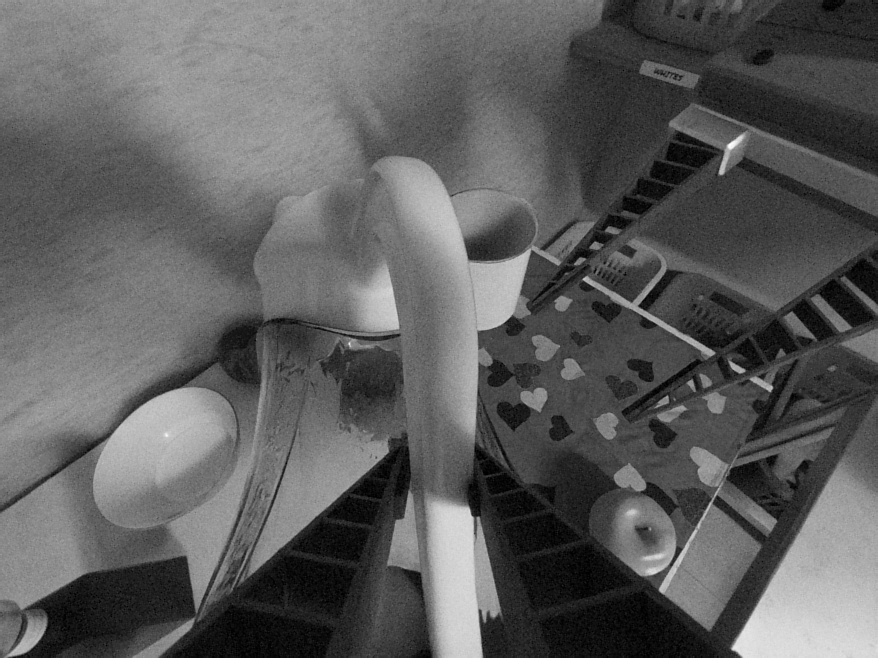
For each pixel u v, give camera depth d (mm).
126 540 398
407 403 80
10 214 299
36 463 439
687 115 153
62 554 394
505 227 499
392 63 468
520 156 842
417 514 81
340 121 463
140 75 306
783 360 112
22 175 291
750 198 1016
